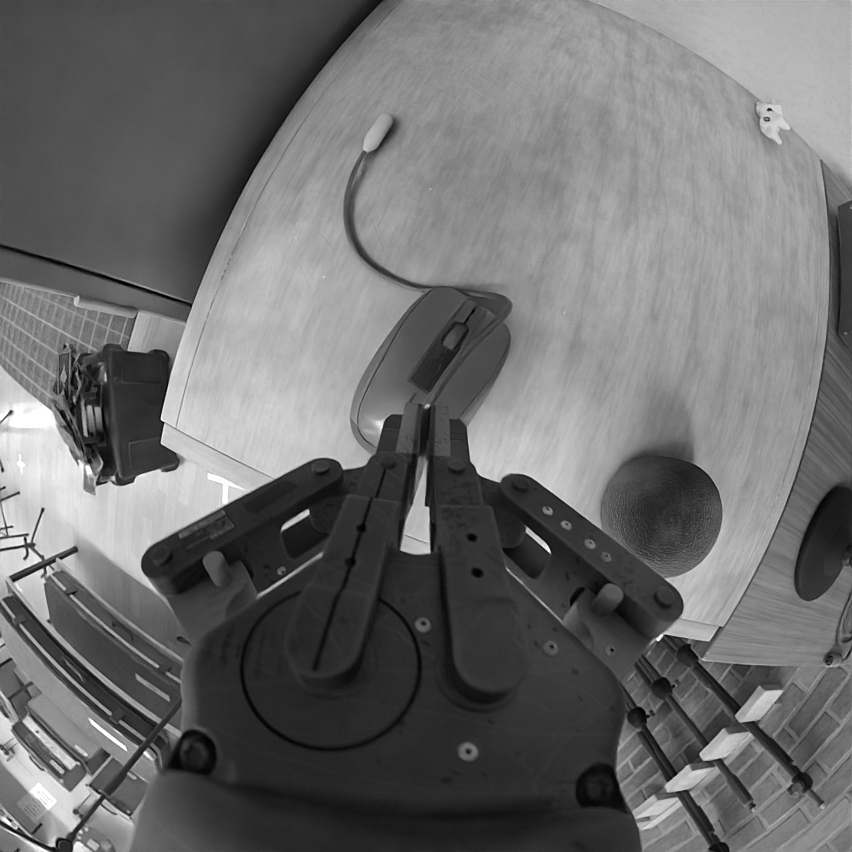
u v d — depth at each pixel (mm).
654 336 186
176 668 1072
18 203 64
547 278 187
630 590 62
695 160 166
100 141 86
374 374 173
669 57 150
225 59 116
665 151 168
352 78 175
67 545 1288
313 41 162
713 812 371
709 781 462
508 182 181
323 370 200
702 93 153
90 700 679
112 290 146
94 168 93
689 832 377
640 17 145
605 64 160
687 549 138
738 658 206
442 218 186
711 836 290
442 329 168
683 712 679
